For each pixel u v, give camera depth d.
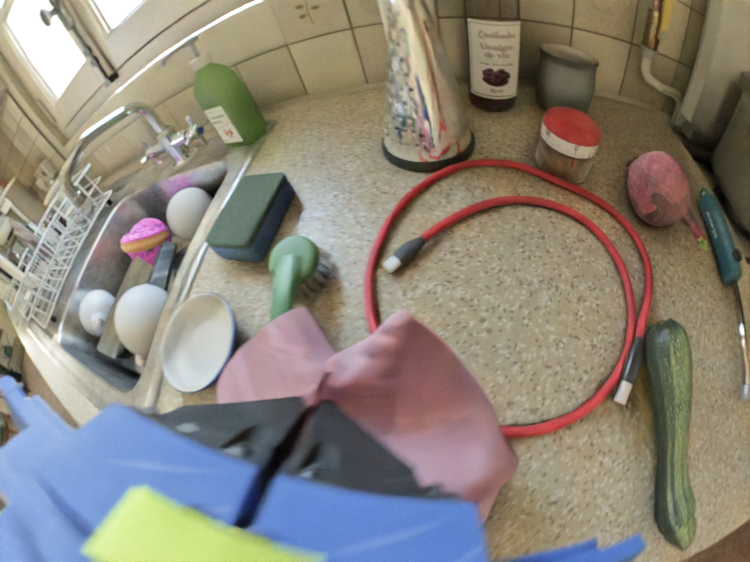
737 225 0.182
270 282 0.254
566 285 0.192
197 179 0.426
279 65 0.371
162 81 0.383
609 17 0.184
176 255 0.499
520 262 0.210
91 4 0.177
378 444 0.078
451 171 0.264
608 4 0.167
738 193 0.144
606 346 0.163
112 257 0.469
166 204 0.494
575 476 0.129
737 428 0.080
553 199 0.230
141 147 0.531
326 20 0.298
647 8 0.135
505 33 0.208
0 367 1.493
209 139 0.449
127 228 0.503
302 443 0.068
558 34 0.246
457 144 0.257
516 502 0.133
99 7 0.201
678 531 0.057
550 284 0.196
